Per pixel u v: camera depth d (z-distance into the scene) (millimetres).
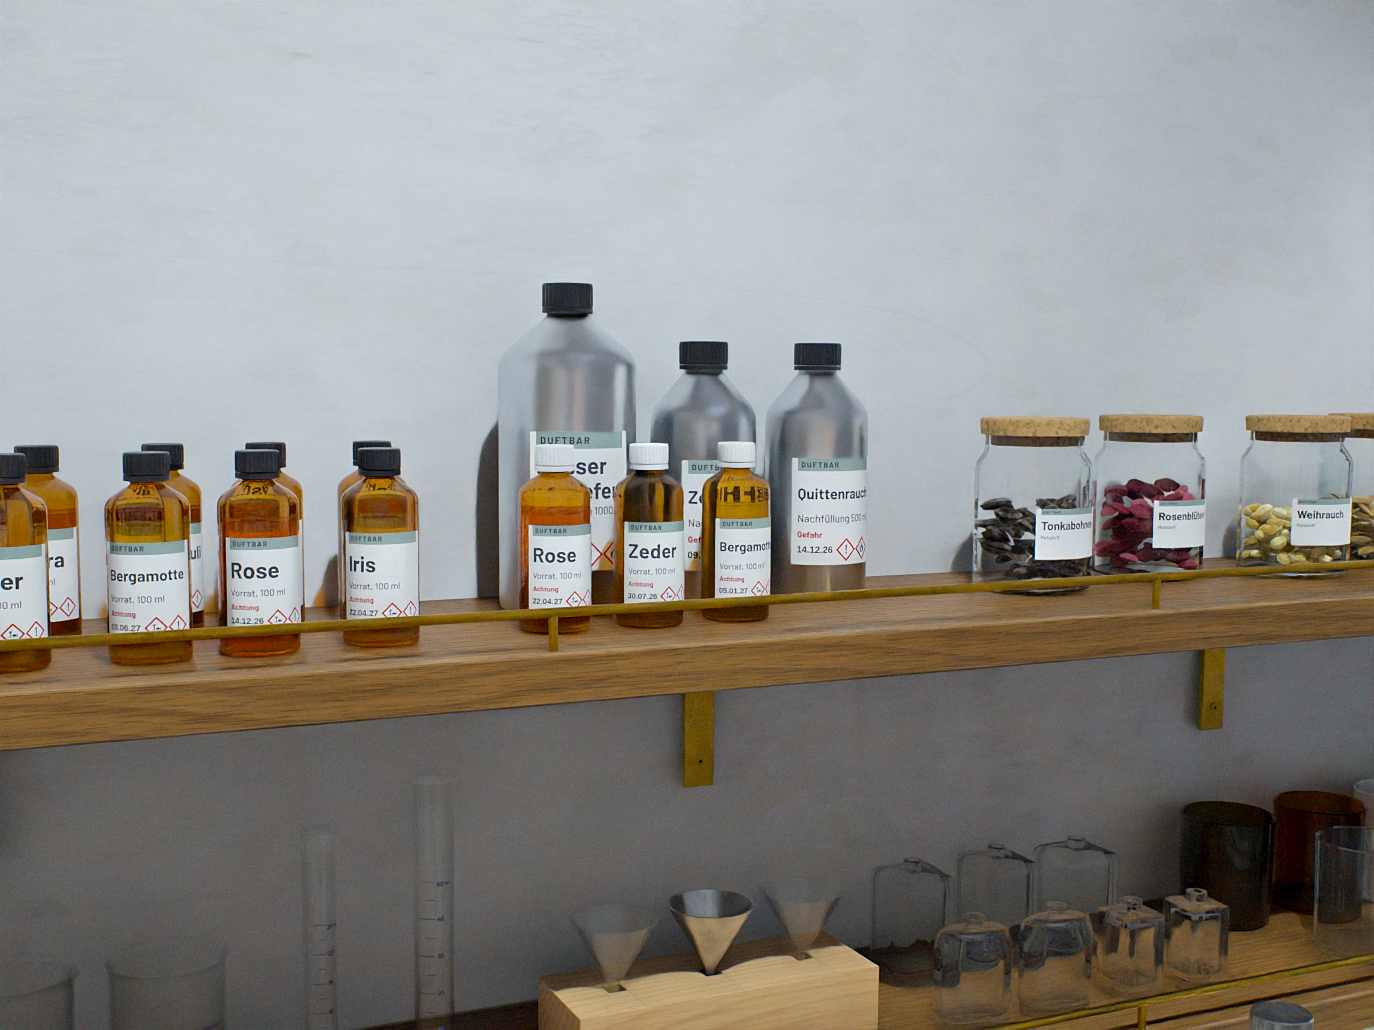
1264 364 1411
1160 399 1367
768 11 1186
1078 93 1305
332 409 1079
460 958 1150
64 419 1010
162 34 1014
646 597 990
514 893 1163
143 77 1012
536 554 965
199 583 970
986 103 1270
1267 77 1385
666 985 1083
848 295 1234
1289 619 1135
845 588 1132
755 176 1193
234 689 837
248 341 1052
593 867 1187
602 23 1134
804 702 1249
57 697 801
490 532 1132
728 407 1085
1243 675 1432
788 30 1194
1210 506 1400
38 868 1027
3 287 989
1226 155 1374
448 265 1103
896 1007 1164
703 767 1198
